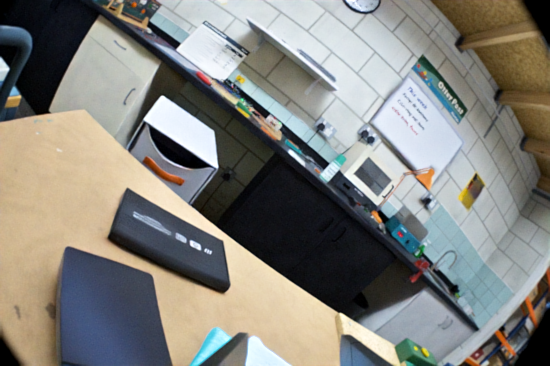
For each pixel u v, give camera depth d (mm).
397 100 1824
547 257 1339
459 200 1980
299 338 287
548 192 1661
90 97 1381
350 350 85
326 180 1460
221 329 227
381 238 1458
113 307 140
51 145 238
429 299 1577
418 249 1902
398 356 359
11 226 137
